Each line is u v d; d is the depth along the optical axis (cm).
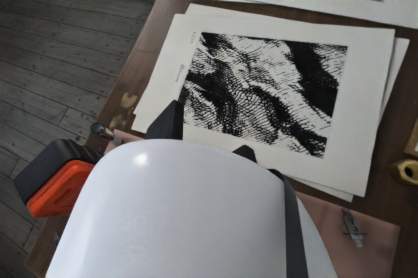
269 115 33.0
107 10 136.1
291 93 33.0
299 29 35.2
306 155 30.2
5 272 107.9
